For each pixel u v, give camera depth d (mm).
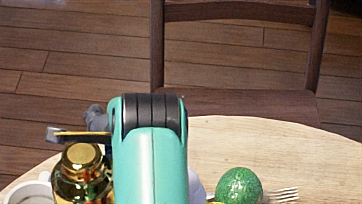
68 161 904
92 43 2549
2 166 2165
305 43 2567
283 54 2525
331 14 2683
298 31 2611
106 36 2576
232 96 1731
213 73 2454
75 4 2698
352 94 2397
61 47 2533
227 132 1261
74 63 2478
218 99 1723
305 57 2517
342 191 1176
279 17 1660
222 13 1662
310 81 1745
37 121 2295
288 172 1202
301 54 2527
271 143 1245
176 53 2520
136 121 759
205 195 1012
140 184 723
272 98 1728
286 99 1727
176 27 2614
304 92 1744
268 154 1228
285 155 1227
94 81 2420
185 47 2542
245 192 1074
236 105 1711
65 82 2414
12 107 2332
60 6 2689
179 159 749
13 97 2363
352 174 1200
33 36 2572
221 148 1236
